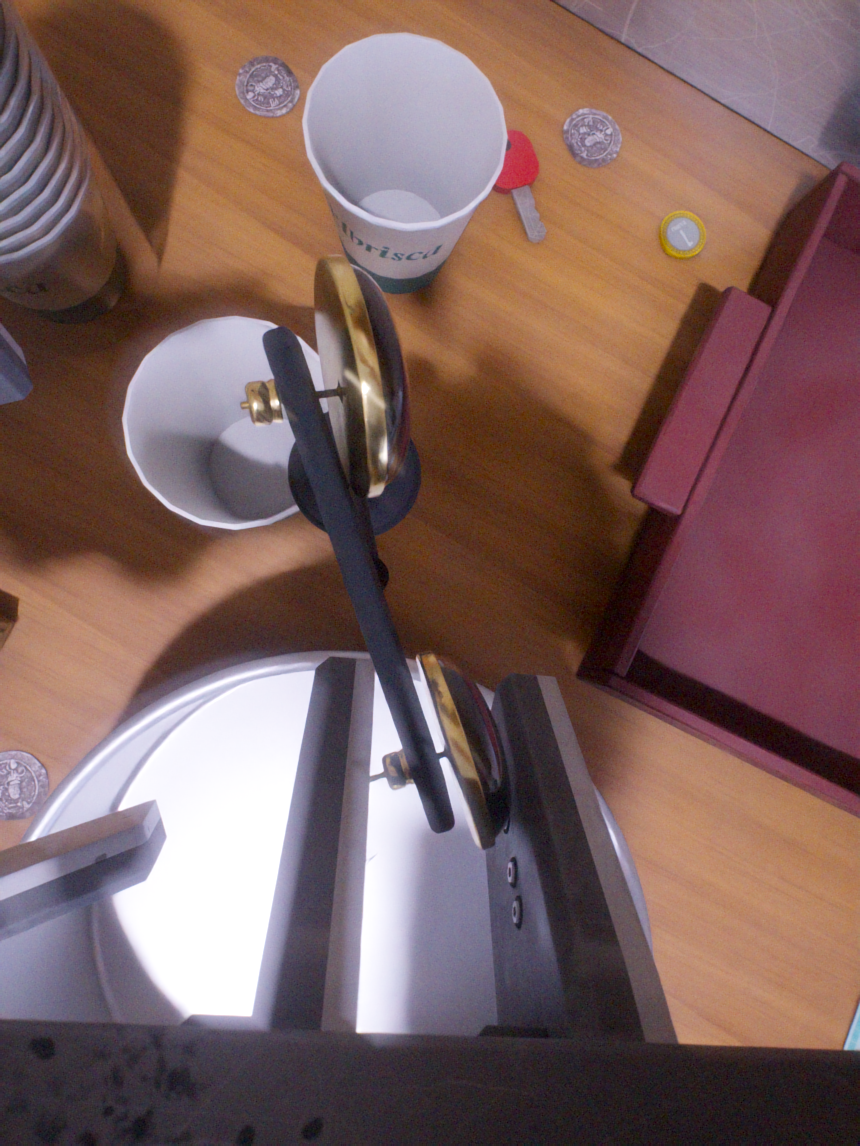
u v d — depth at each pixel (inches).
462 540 12.65
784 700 12.88
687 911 12.61
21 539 11.86
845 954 12.87
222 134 12.70
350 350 2.71
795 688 12.91
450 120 11.02
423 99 10.89
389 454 2.91
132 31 12.66
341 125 10.86
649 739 12.76
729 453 13.10
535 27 13.49
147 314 12.34
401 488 7.21
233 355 10.23
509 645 12.61
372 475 2.93
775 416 13.24
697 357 11.64
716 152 13.71
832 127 13.12
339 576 12.37
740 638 12.87
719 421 11.56
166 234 12.47
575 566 12.84
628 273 13.34
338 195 9.69
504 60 13.38
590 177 13.40
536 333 13.07
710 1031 12.51
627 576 12.51
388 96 10.85
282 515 9.31
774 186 13.79
